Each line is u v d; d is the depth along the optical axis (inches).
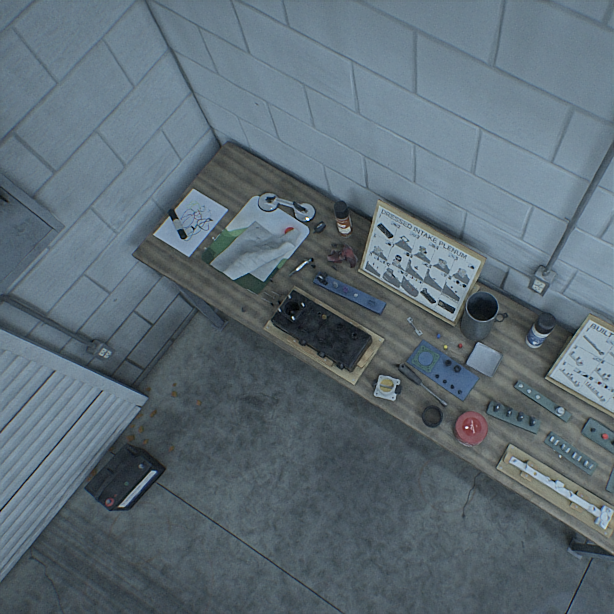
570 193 60.48
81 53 72.36
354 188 87.58
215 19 70.76
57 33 68.76
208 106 92.50
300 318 84.24
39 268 83.19
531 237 71.61
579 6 42.79
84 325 97.08
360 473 114.50
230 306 88.49
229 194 94.40
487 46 50.37
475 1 47.32
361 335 83.28
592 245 66.11
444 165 68.90
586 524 77.84
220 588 108.82
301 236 91.76
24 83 68.34
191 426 118.02
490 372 84.49
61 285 88.25
